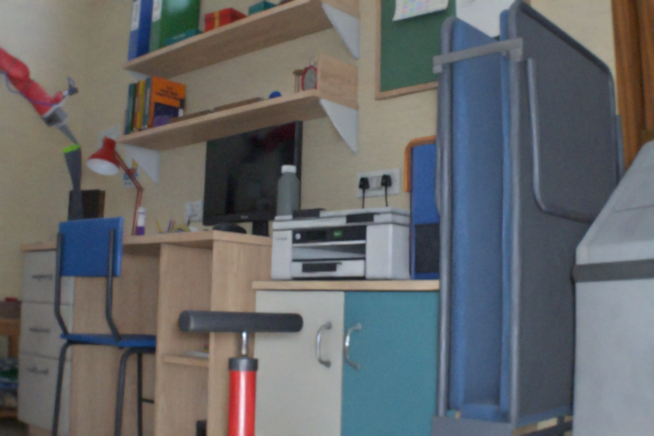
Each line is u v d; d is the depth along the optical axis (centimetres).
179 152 321.8
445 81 155.5
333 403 184.6
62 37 378.1
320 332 185.2
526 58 149.5
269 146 249.9
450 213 152.7
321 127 266.2
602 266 110.2
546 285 149.5
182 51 296.7
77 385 252.8
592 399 110.0
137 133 304.3
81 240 230.9
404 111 241.9
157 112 305.8
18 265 353.0
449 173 153.2
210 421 197.0
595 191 173.2
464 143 153.4
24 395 270.9
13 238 352.0
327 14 247.2
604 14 197.7
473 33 158.9
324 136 264.7
